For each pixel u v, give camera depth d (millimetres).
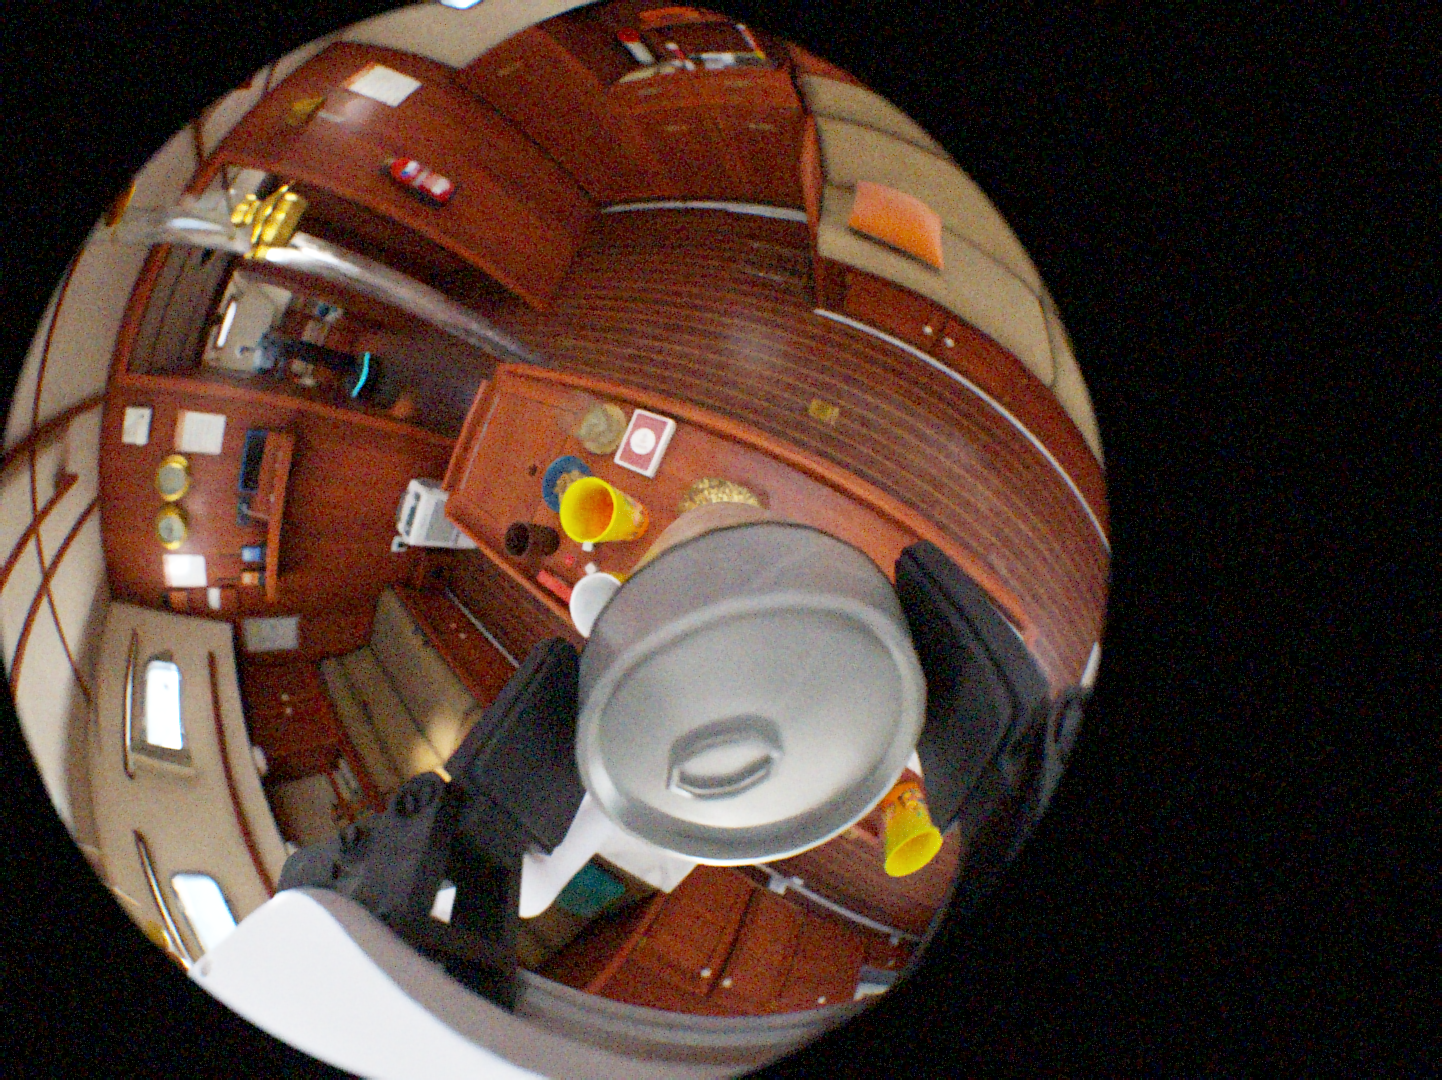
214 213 155
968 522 500
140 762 283
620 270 1318
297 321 3566
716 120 418
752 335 974
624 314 1314
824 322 787
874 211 261
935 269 239
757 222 859
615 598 55
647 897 725
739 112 322
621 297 1320
